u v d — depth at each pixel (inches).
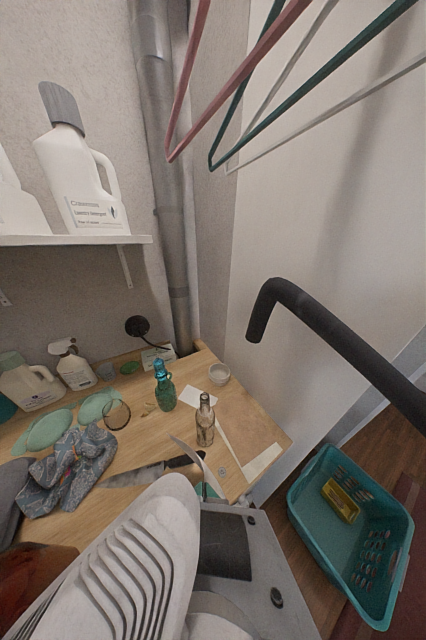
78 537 12.94
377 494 31.74
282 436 19.32
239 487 15.38
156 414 22.16
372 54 7.28
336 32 8.03
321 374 13.54
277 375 18.36
